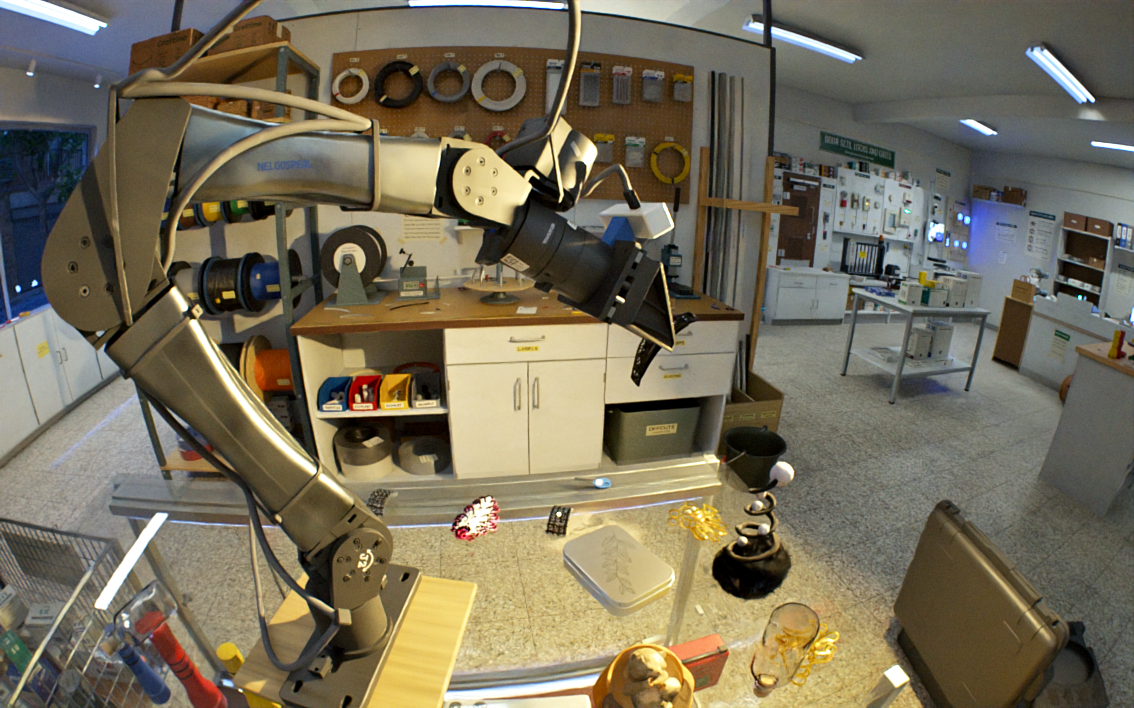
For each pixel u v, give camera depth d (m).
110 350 0.166
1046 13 1.419
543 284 0.425
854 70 3.805
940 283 3.077
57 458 1.793
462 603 0.419
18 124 1.703
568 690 0.787
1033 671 0.582
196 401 0.210
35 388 1.925
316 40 1.775
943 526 1.019
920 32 2.465
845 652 1.265
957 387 3.580
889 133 5.450
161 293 0.221
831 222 5.493
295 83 1.824
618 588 0.430
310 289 2.179
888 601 1.453
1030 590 0.687
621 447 2.207
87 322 0.150
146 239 0.168
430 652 0.358
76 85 2.264
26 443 1.805
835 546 1.799
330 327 1.662
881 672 1.154
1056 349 3.487
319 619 0.316
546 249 0.395
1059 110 2.452
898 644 1.249
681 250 2.556
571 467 2.116
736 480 2.219
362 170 0.260
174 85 0.150
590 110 2.186
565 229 0.402
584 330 1.920
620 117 2.228
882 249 5.722
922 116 4.142
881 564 1.655
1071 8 1.217
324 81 1.862
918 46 2.731
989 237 5.862
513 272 2.398
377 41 1.858
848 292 5.643
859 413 3.081
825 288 5.274
